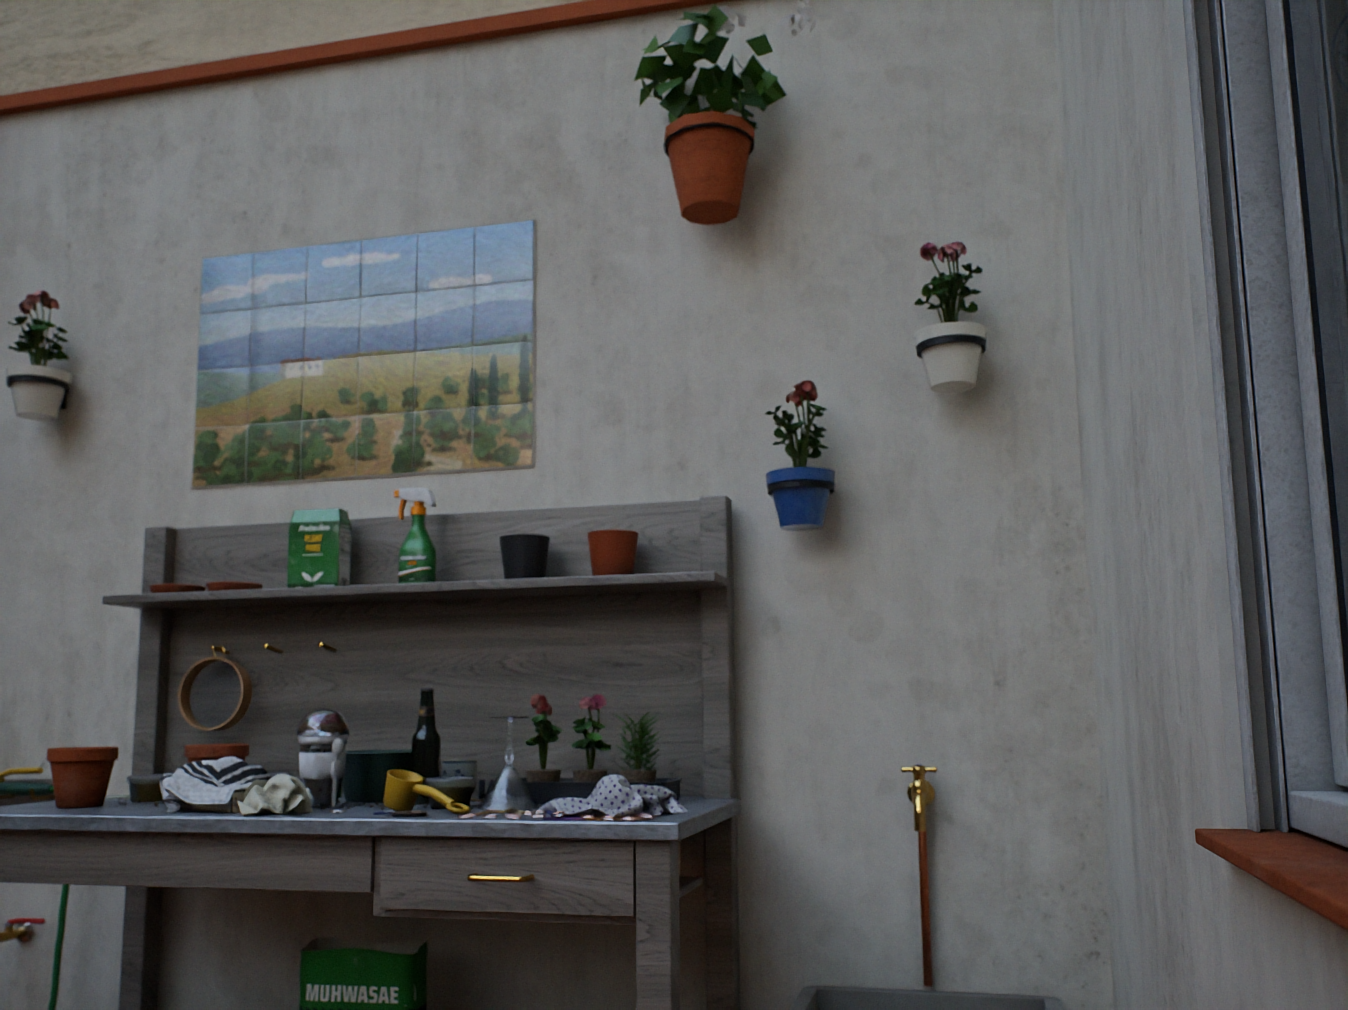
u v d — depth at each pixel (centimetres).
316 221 294.4
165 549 283.2
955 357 236.1
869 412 253.2
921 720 241.9
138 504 296.1
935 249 243.9
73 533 299.8
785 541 254.0
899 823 240.2
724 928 238.0
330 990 230.6
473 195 284.4
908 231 256.5
